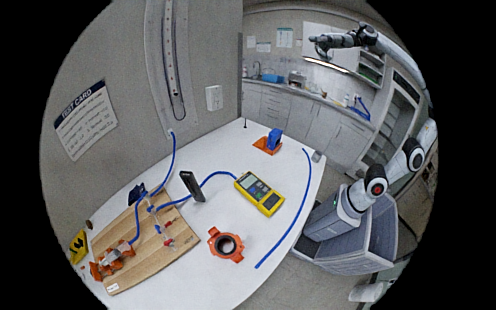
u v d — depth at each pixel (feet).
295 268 1.916
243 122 2.332
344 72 2.945
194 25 0.747
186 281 0.491
